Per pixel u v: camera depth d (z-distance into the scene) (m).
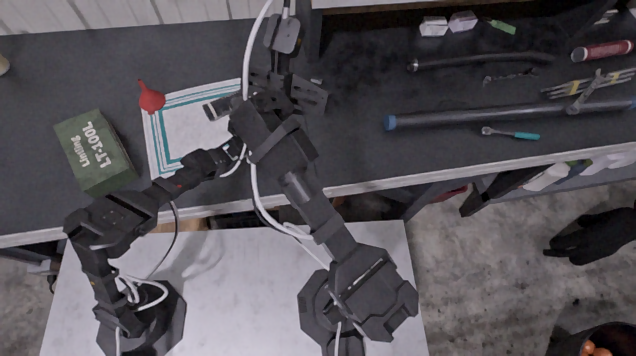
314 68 1.145
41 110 0.994
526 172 1.465
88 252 0.488
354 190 1.043
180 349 0.793
